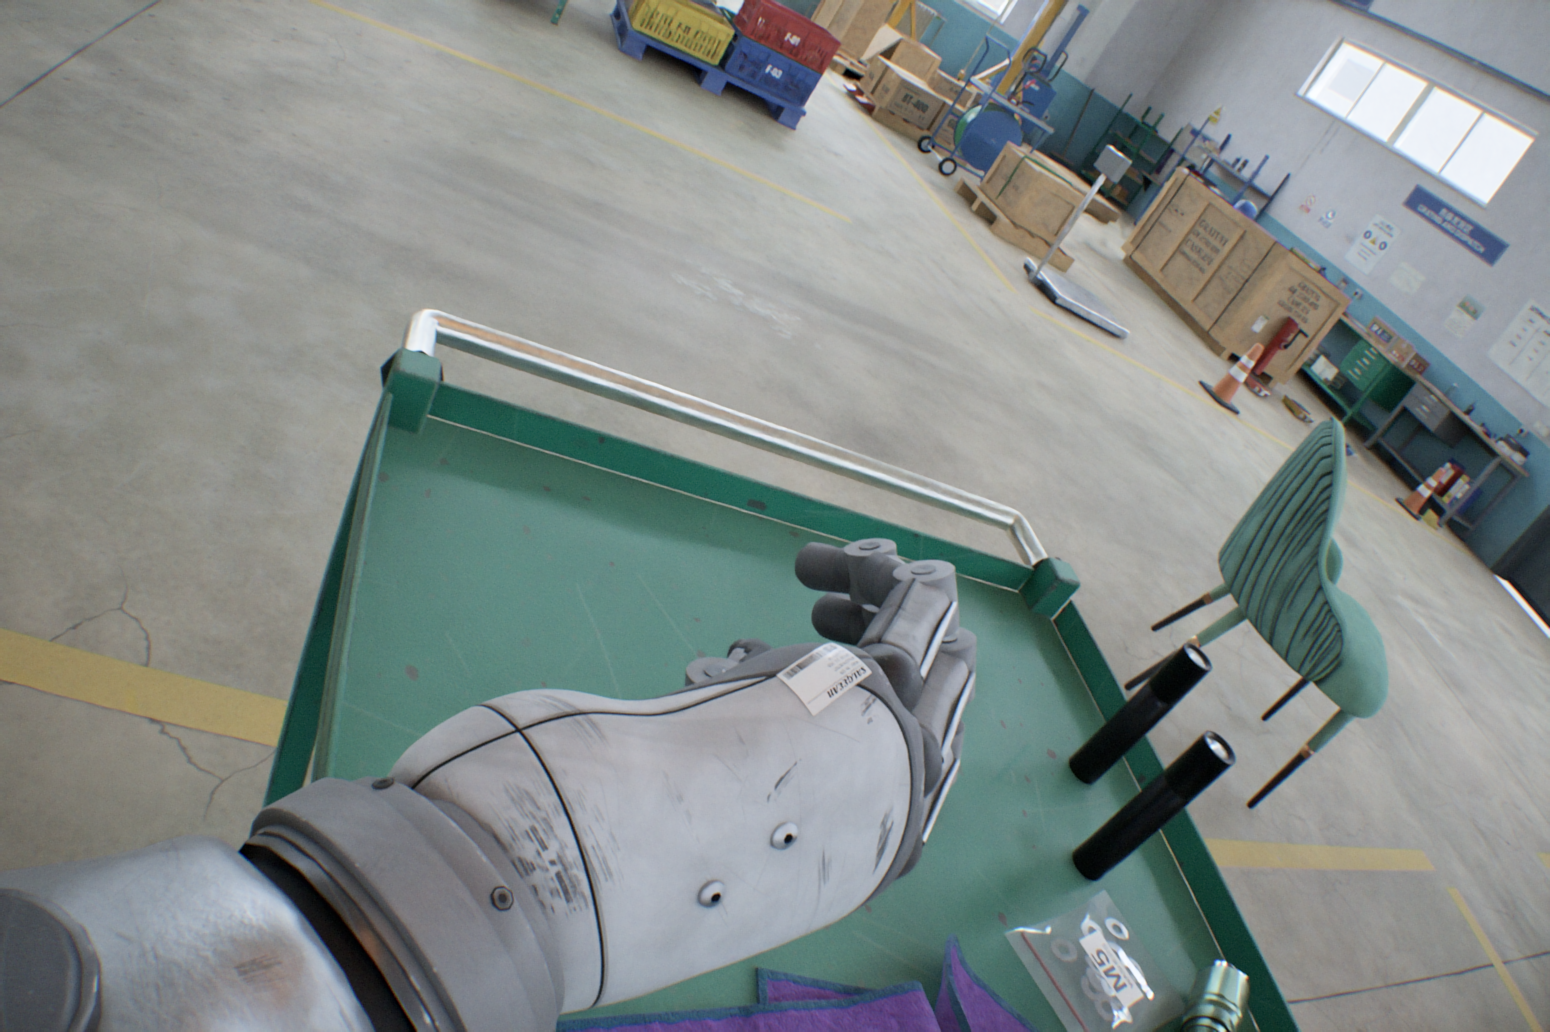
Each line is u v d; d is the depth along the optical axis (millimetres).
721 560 637
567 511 595
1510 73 8594
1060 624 796
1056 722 688
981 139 7256
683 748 178
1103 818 625
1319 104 11089
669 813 172
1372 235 9954
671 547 620
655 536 621
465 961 133
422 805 151
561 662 497
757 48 5517
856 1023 403
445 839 147
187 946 108
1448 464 8215
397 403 559
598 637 525
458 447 587
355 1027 118
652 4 5228
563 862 161
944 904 496
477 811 157
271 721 1216
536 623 509
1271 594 2205
